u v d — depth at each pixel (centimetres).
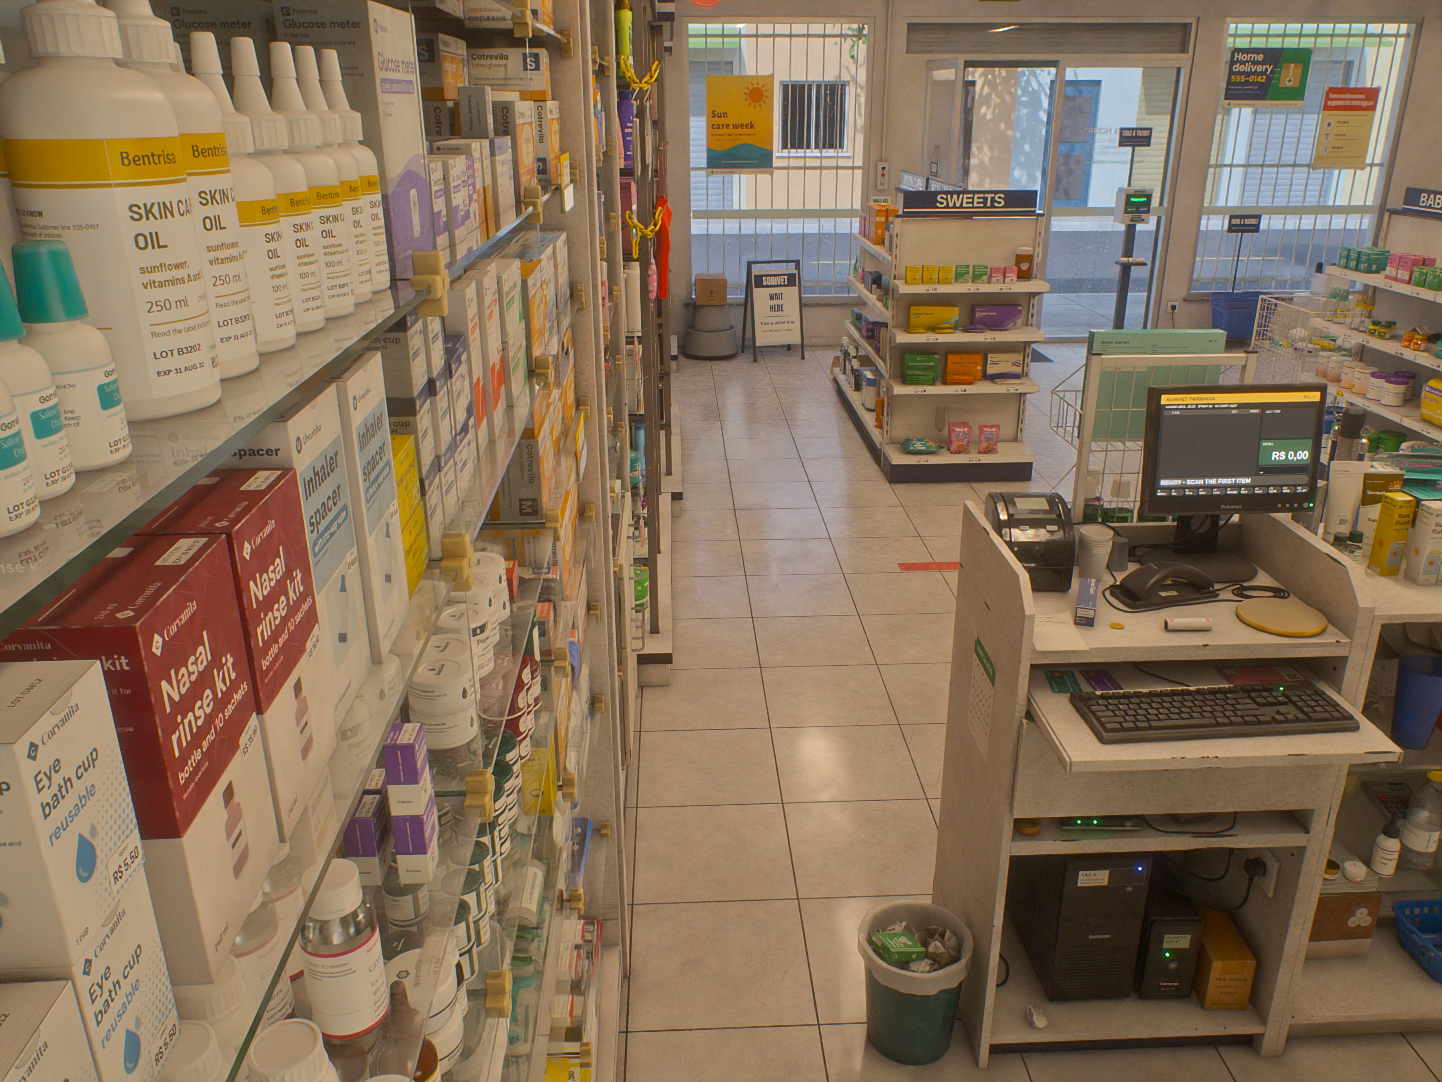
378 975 65.6
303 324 56.9
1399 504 205.6
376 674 94.7
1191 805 205.5
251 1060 54.5
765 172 857.7
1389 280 535.1
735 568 474.4
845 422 689.3
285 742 50.6
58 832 32.1
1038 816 204.7
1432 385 503.8
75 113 37.5
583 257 192.4
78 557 42.5
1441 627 245.8
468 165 101.0
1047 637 197.5
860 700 369.7
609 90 303.0
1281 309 653.1
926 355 569.3
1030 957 244.7
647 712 362.8
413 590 76.0
